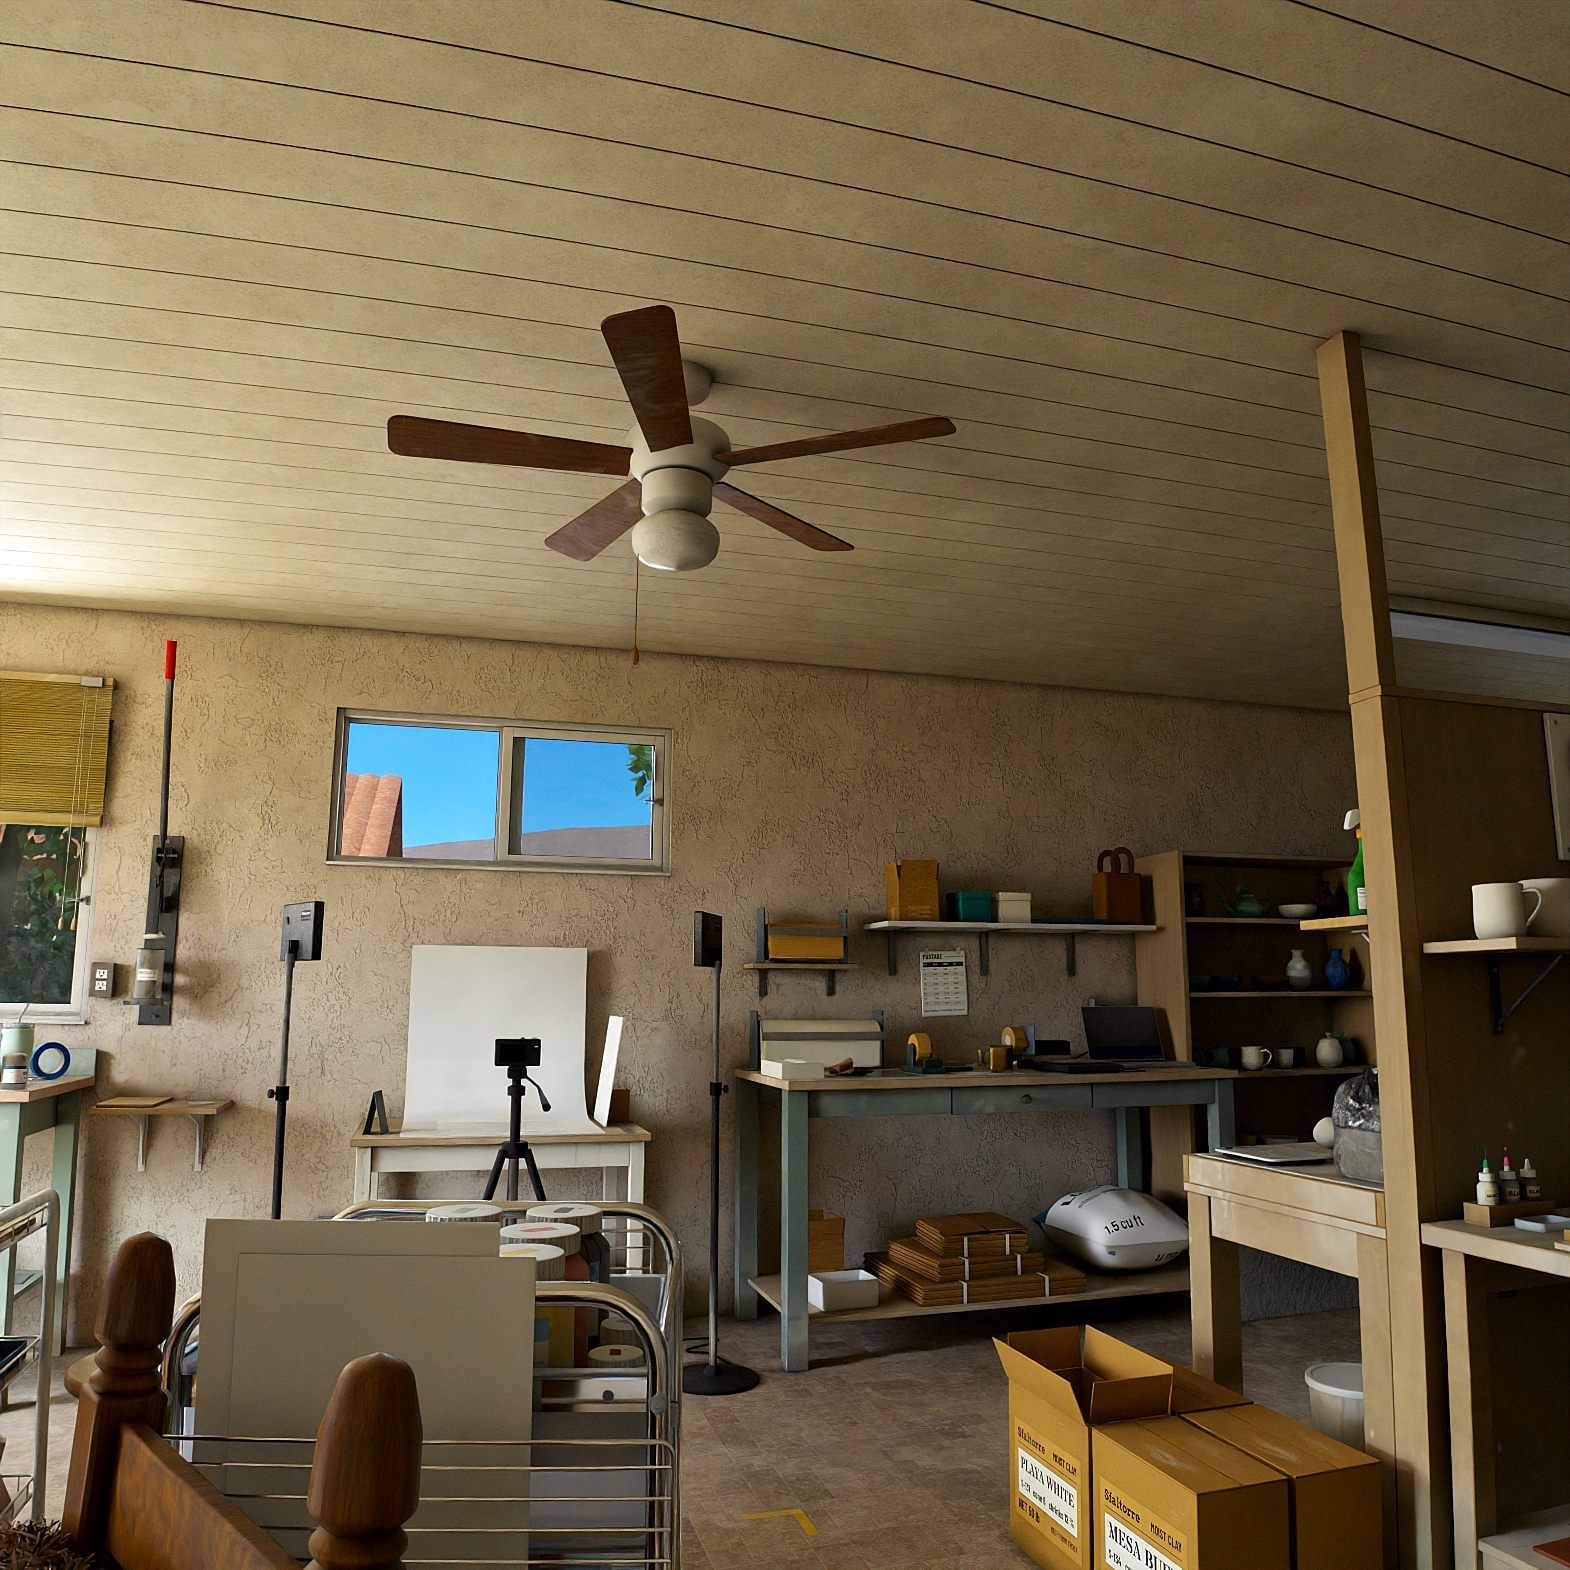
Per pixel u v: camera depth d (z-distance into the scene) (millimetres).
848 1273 3973
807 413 2725
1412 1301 2041
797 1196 3718
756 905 4587
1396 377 2520
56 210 1959
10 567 3664
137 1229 3803
